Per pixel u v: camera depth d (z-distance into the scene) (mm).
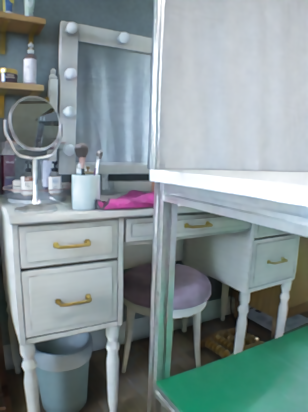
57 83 1209
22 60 1199
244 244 1290
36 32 1171
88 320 966
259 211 599
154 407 990
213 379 981
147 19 1422
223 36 982
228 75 1009
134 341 1621
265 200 571
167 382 966
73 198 923
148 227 1020
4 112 1199
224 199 668
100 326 994
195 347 1358
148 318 1656
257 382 962
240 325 1331
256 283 1315
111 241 966
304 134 1256
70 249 908
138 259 1542
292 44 1158
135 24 1399
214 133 1035
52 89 1203
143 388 1264
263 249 1300
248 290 1298
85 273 940
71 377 1060
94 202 923
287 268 1401
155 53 861
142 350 1542
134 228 997
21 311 865
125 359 1341
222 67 998
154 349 970
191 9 938
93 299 964
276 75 1130
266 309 1654
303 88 1220
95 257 951
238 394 909
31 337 894
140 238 1016
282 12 1096
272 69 1125
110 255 974
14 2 1148
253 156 1117
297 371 1010
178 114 947
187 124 979
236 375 1000
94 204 923
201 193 735
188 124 983
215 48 987
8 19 1042
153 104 888
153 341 981
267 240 1308
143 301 1158
